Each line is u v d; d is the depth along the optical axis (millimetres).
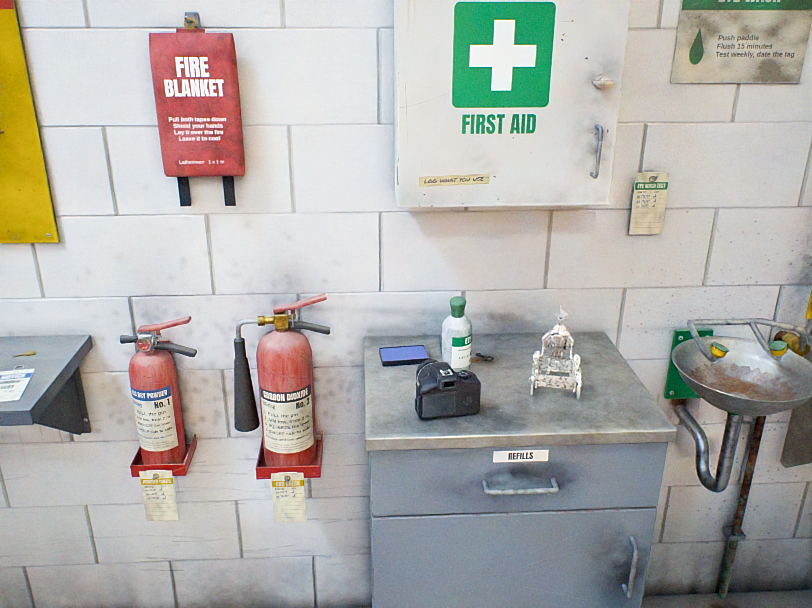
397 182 1545
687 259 1810
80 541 2035
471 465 1455
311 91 1608
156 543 2053
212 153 1596
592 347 1781
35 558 2049
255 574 2114
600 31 1448
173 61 1521
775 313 1885
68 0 1511
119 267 1738
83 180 1653
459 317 1596
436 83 1469
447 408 1468
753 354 1744
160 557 2073
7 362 1658
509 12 1425
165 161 1599
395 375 1647
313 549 2091
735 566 2203
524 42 1448
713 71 1634
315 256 1754
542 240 1770
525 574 1571
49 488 1963
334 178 1684
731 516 2129
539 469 1468
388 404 1529
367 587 2156
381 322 1830
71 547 2042
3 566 2054
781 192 1756
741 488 2057
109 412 1885
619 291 1833
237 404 1766
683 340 1882
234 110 1566
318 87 1605
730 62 1628
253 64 1579
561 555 1556
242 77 1588
